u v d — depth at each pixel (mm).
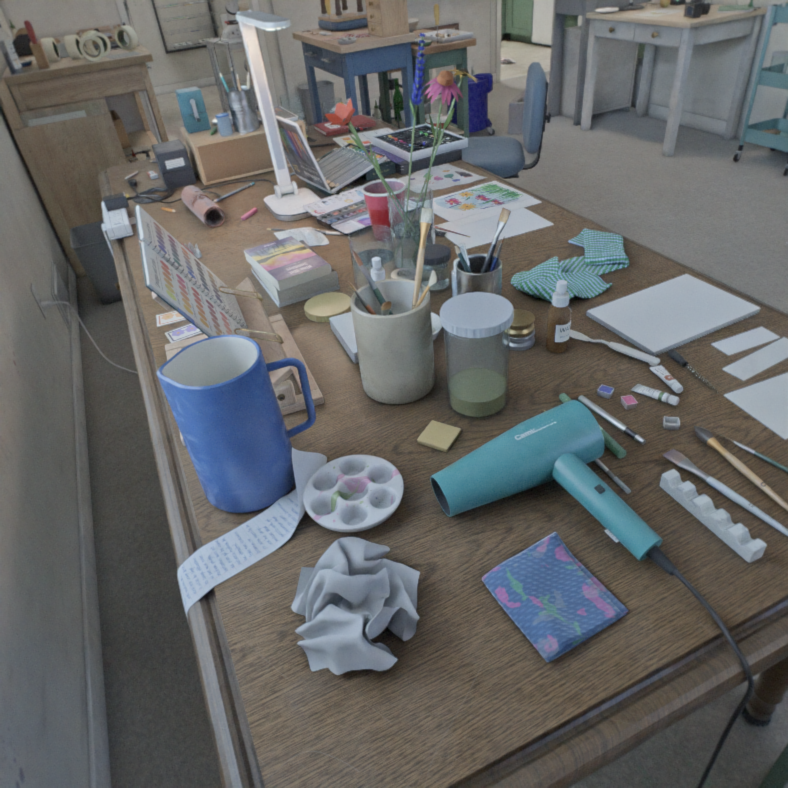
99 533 1782
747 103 3907
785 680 1104
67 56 3460
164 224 1594
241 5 6208
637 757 1190
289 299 1180
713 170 3635
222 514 763
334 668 577
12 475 1320
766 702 1158
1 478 1251
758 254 2761
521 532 699
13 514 1248
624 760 1188
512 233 1351
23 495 1344
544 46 7405
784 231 2919
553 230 1345
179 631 1502
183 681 1399
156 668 1430
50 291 2467
